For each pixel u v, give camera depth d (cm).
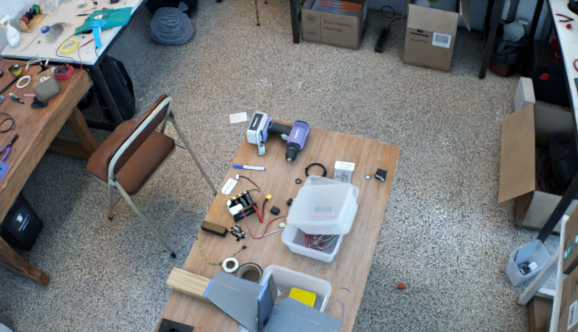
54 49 260.3
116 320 241.0
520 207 247.1
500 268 239.6
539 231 248.7
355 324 231.3
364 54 342.2
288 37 359.4
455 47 341.2
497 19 277.8
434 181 275.4
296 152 199.0
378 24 361.5
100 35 262.0
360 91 321.0
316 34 346.5
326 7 350.3
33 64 258.9
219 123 314.6
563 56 226.5
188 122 317.5
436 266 244.9
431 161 283.7
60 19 279.0
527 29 326.4
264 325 146.2
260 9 383.8
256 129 203.0
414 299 235.7
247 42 360.0
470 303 230.6
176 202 281.9
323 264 174.0
